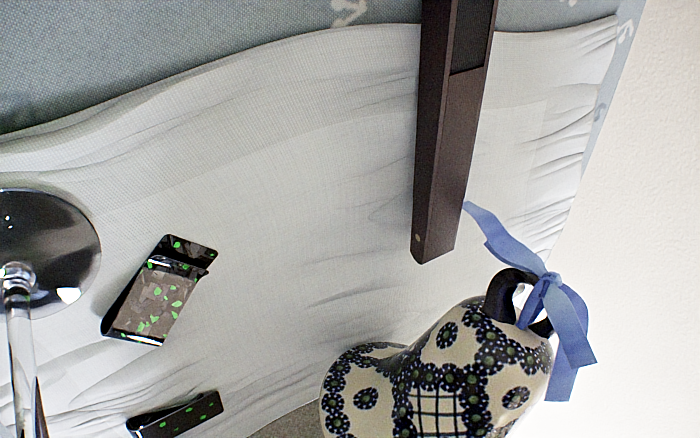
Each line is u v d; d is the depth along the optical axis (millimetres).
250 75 153
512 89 222
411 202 239
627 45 249
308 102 171
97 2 117
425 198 218
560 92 242
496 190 271
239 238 198
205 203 178
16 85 119
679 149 356
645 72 360
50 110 128
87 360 196
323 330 274
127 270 178
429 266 287
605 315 487
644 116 375
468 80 179
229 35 143
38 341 176
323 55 162
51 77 123
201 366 240
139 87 139
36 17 111
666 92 349
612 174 425
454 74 174
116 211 160
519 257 230
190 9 132
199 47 141
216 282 207
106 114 136
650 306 430
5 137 123
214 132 160
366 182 214
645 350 450
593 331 510
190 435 276
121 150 146
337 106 179
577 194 472
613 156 417
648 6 335
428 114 190
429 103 187
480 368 216
